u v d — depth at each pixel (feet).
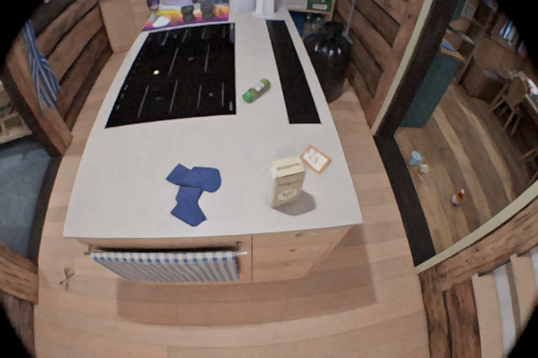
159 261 2.400
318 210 2.402
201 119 2.896
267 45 3.829
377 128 6.850
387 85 5.883
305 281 4.953
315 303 4.729
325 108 3.109
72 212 2.194
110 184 2.399
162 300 4.540
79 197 2.289
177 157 2.611
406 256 5.277
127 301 4.423
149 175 2.483
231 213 2.337
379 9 5.413
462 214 5.910
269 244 2.704
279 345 4.274
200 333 4.288
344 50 6.023
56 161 5.988
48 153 5.838
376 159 6.619
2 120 4.948
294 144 2.779
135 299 4.472
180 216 2.236
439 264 4.274
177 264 2.458
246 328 4.415
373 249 5.349
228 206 2.370
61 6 4.477
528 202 2.139
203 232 2.228
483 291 2.966
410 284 4.936
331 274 5.044
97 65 7.823
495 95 8.901
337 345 4.288
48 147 5.618
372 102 6.834
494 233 2.867
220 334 4.315
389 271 5.095
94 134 2.734
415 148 6.971
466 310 3.285
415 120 7.134
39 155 6.083
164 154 2.623
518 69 8.525
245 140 2.768
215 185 2.460
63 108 5.980
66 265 4.574
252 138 2.787
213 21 4.292
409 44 4.538
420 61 4.795
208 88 3.186
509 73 6.769
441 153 6.993
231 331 4.364
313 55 6.186
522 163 7.404
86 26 6.366
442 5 3.427
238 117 2.936
